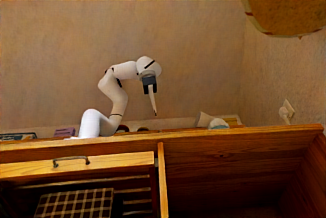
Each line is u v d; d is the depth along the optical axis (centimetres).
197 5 149.4
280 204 120.0
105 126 113.8
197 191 110.8
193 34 155.0
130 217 121.2
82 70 157.8
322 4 57.5
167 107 171.0
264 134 88.3
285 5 56.8
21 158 85.7
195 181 105.3
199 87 167.6
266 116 133.1
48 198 88.8
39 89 160.1
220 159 96.3
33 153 84.6
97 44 152.9
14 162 86.8
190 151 91.5
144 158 80.6
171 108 171.5
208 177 104.0
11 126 167.4
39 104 163.5
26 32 147.9
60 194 89.7
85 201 87.6
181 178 102.9
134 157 81.0
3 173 77.5
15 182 94.3
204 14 151.4
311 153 93.7
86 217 83.6
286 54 110.7
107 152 87.8
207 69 163.6
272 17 58.3
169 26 152.3
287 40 109.4
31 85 158.8
